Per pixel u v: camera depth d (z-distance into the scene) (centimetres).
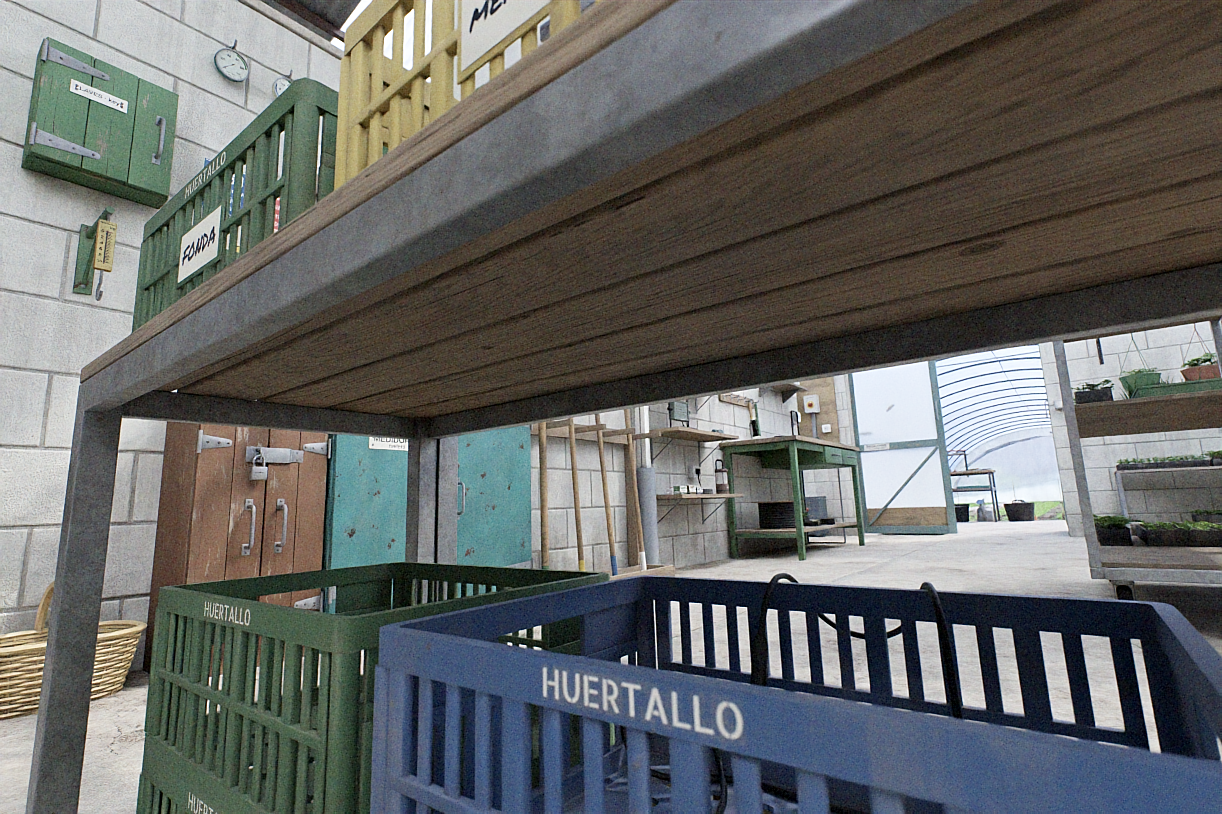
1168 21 20.3
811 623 49.2
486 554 223.0
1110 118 25.5
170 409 72.5
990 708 41.2
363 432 91.8
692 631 188.5
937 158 28.0
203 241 56.6
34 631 145.3
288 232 35.6
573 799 47.2
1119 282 45.3
